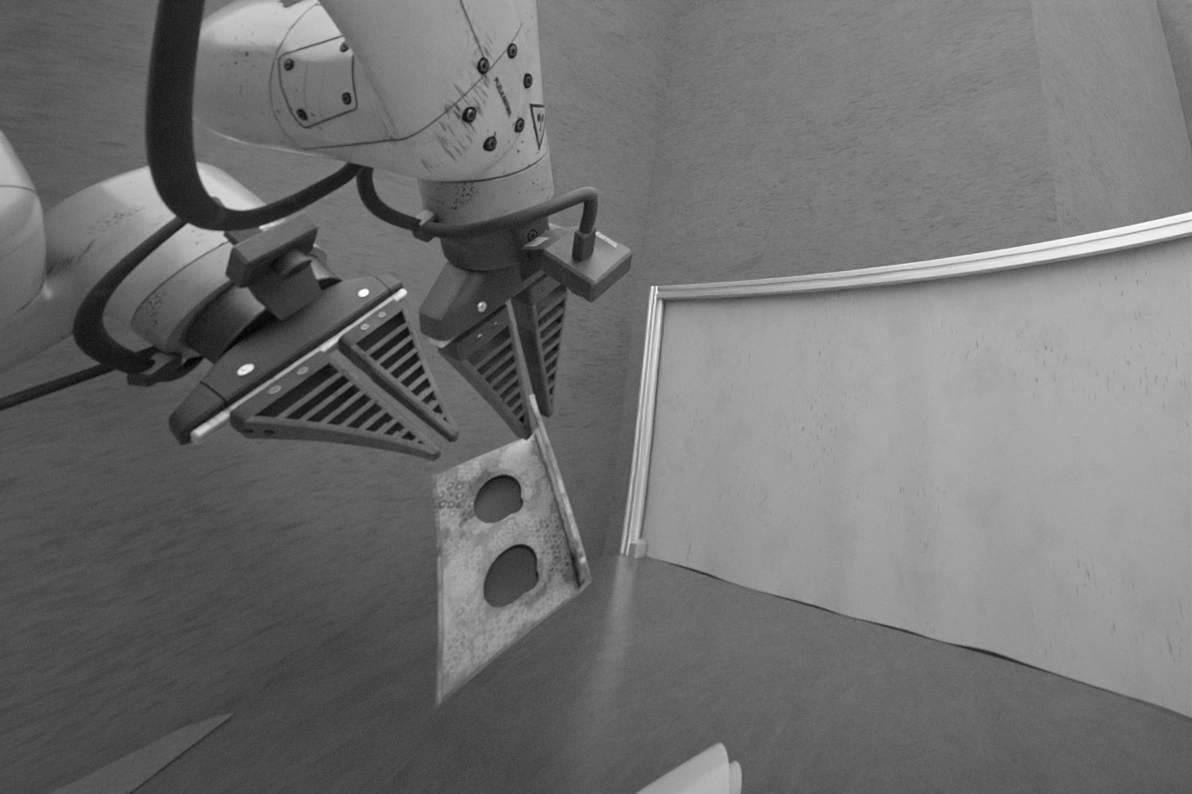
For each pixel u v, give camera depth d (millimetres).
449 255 298
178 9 139
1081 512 780
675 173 1871
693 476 1181
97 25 969
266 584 948
